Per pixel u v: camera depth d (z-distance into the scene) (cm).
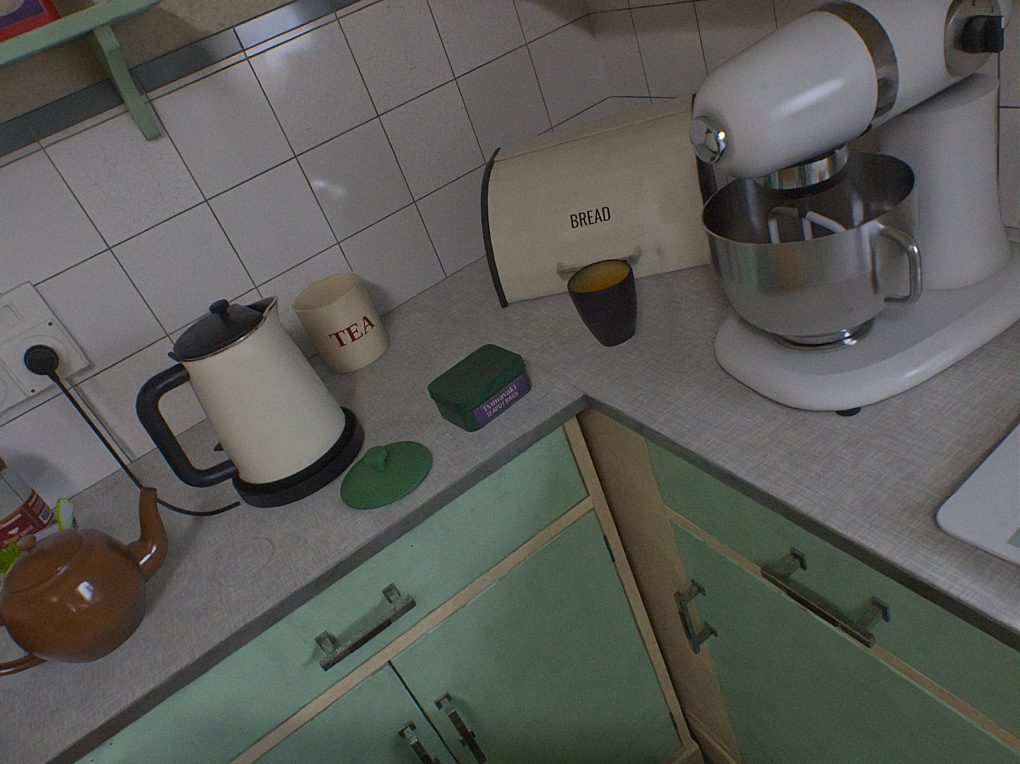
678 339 96.0
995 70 83.6
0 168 97.7
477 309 122.0
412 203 128.6
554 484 97.3
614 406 89.0
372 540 83.7
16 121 96.8
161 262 111.3
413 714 97.7
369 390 111.9
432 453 93.4
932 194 77.3
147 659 79.9
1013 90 83.2
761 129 64.0
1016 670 56.8
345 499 89.9
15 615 76.2
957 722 67.5
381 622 85.0
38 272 103.6
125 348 112.5
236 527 94.3
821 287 69.4
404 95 122.0
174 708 79.3
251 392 88.8
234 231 115.2
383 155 123.4
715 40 114.2
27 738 76.1
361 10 114.5
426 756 95.6
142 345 113.6
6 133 96.6
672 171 106.8
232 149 111.4
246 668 82.3
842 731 88.4
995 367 73.8
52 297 105.4
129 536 100.9
